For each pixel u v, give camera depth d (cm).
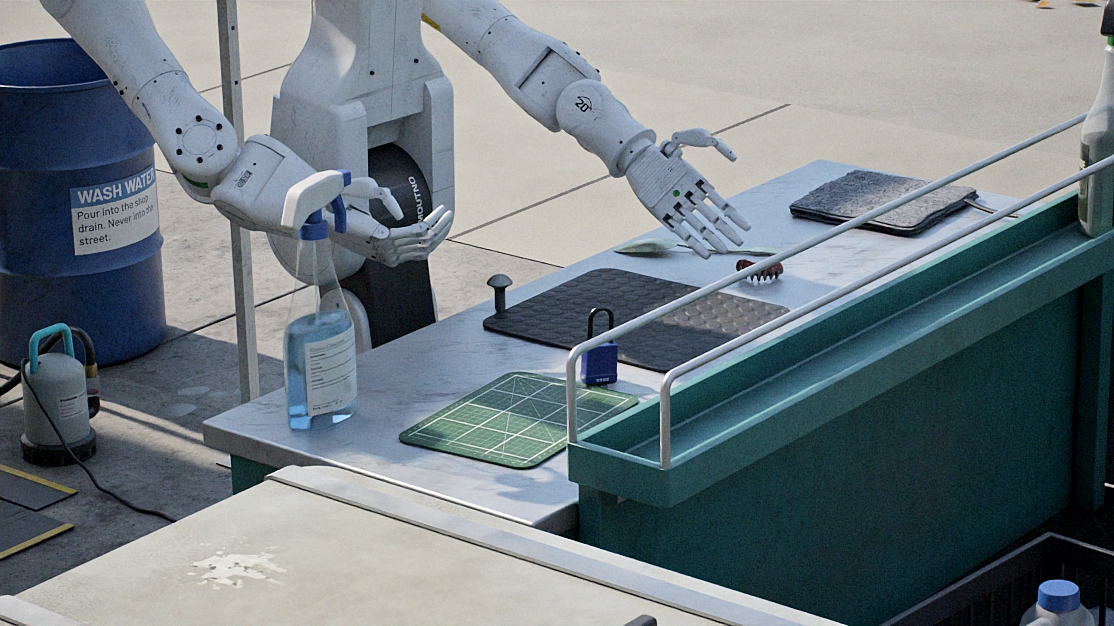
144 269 597.8
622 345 347.3
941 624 362.4
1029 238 368.0
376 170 370.3
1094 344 385.7
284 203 345.1
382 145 375.5
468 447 319.2
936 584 370.8
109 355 596.2
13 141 579.5
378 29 360.3
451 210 377.1
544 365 343.0
